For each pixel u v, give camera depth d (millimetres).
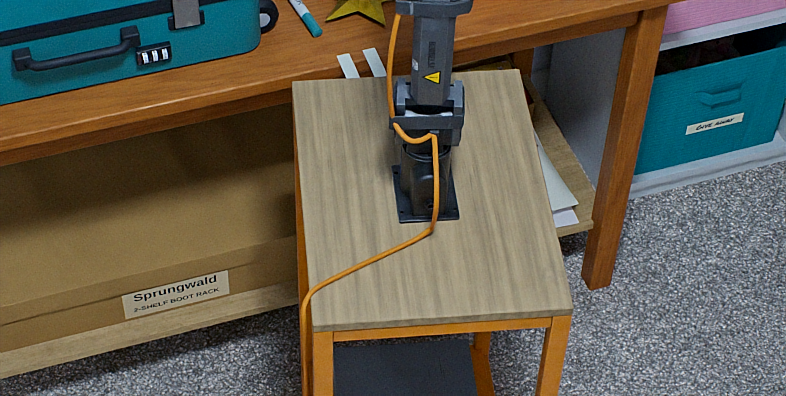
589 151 3096
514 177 2055
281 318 2879
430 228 1970
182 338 2844
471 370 2501
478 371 2624
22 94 2157
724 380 2803
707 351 2846
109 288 2572
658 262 2986
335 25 2290
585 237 3025
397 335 1920
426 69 1832
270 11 2242
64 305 2566
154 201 2677
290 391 2770
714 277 2963
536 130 2983
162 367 2800
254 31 2220
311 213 2006
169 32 2163
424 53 1808
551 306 1911
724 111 2975
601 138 3019
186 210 2664
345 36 2274
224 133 2789
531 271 1948
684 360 2831
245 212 2663
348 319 1892
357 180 2046
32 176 2711
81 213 2655
